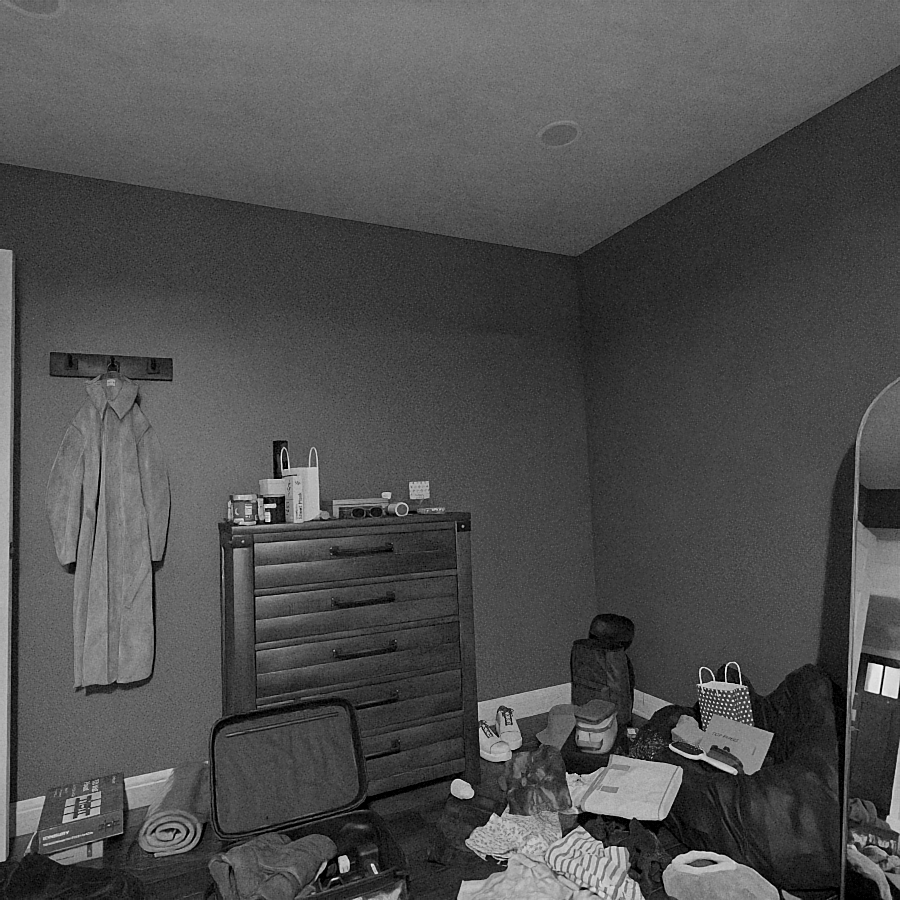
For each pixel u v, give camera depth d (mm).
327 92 1952
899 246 1939
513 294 3224
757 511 2404
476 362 3090
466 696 2350
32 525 2216
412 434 2902
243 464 2555
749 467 2435
